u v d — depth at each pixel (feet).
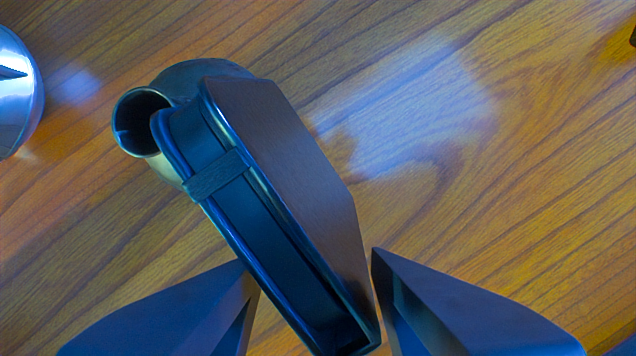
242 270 0.388
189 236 1.286
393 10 1.220
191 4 1.246
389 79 1.232
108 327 0.259
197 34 1.250
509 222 1.239
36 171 1.298
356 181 1.253
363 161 1.249
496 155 1.230
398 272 0.374
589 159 1.218
